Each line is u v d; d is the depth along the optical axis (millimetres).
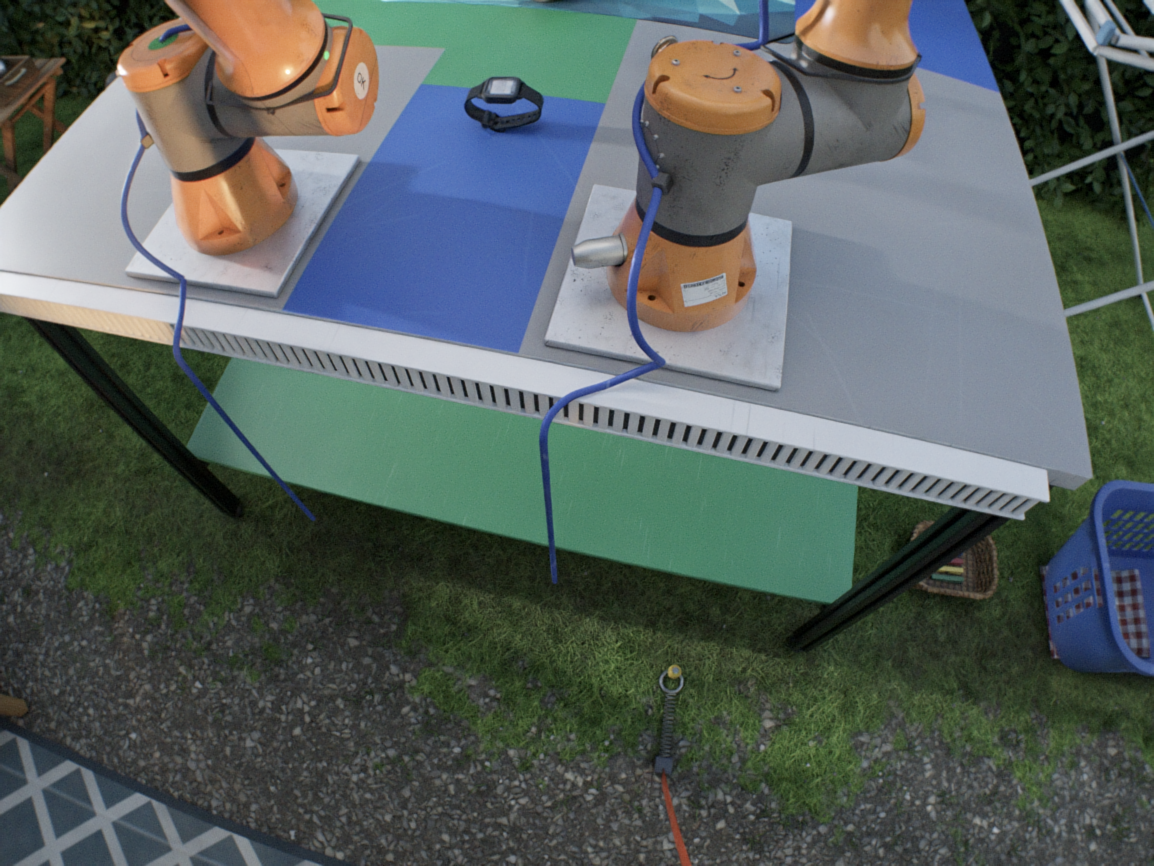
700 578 1094
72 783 1085
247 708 1189
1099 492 1117
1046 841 1052
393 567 1332
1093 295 1709
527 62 762
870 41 390
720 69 407
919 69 790
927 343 568
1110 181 1804
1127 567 1313
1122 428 1494
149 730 1153
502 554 1348
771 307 572
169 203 656
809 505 1151
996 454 516
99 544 1336
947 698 1202
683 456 1195
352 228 627
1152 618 1252
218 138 516
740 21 820
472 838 1095
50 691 1173
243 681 1214
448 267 602
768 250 603
